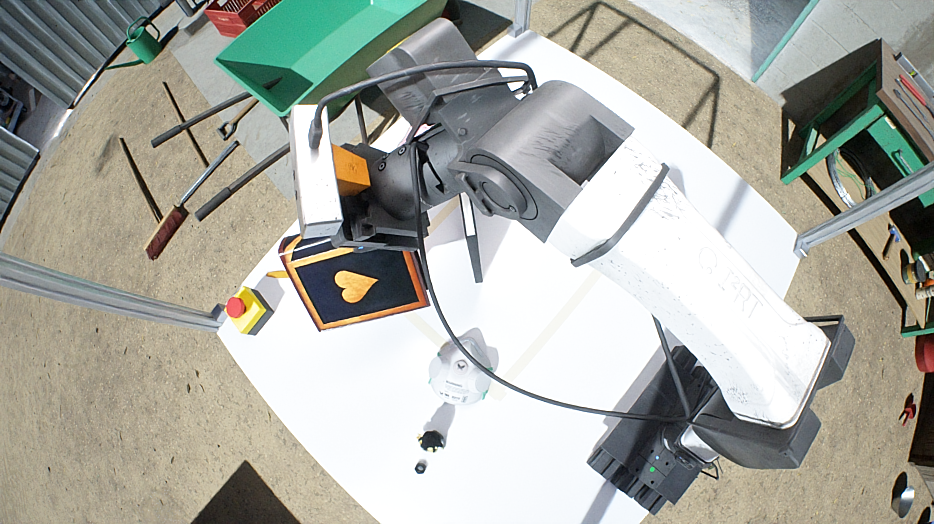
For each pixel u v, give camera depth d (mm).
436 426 597
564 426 588
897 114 704
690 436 360
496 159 174
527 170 168
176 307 531
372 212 265
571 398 600
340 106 1220
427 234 331
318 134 199
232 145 1643
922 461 900
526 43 806
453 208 696
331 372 627
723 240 164
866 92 1068
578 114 176
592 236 169
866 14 798
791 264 638
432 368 583
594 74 774
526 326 636
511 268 663
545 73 777
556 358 619
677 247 161
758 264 643
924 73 704
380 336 641
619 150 172
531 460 576
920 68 710
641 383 600
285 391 619
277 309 660
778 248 649
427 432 546
